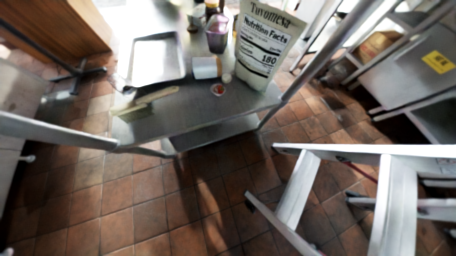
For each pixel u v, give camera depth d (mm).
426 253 573
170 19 642
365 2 159
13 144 580
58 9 779
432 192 723
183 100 410
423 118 705
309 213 651
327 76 1166
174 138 659
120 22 1393
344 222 638
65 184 638
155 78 446
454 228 626
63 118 813
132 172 695
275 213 417
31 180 629
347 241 599
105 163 705
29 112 682
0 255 450
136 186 663
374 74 838
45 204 588
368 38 835
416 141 895
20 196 589
